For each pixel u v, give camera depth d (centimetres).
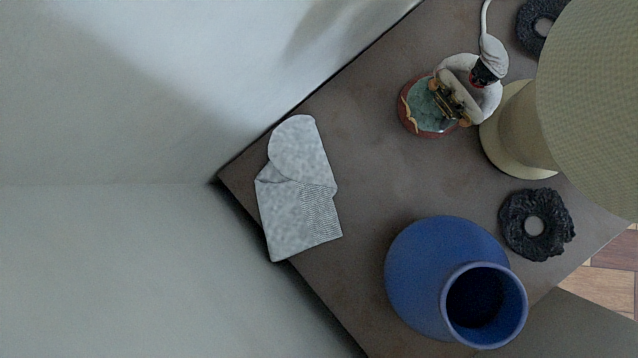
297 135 55.2
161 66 22.8
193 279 32.9
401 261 45.0
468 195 56.1
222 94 33.1
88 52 17.6
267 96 43.0
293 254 54.5
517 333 36.7
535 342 59.2
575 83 29.5
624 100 26.5
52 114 19.5
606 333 52.2
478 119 40.8
